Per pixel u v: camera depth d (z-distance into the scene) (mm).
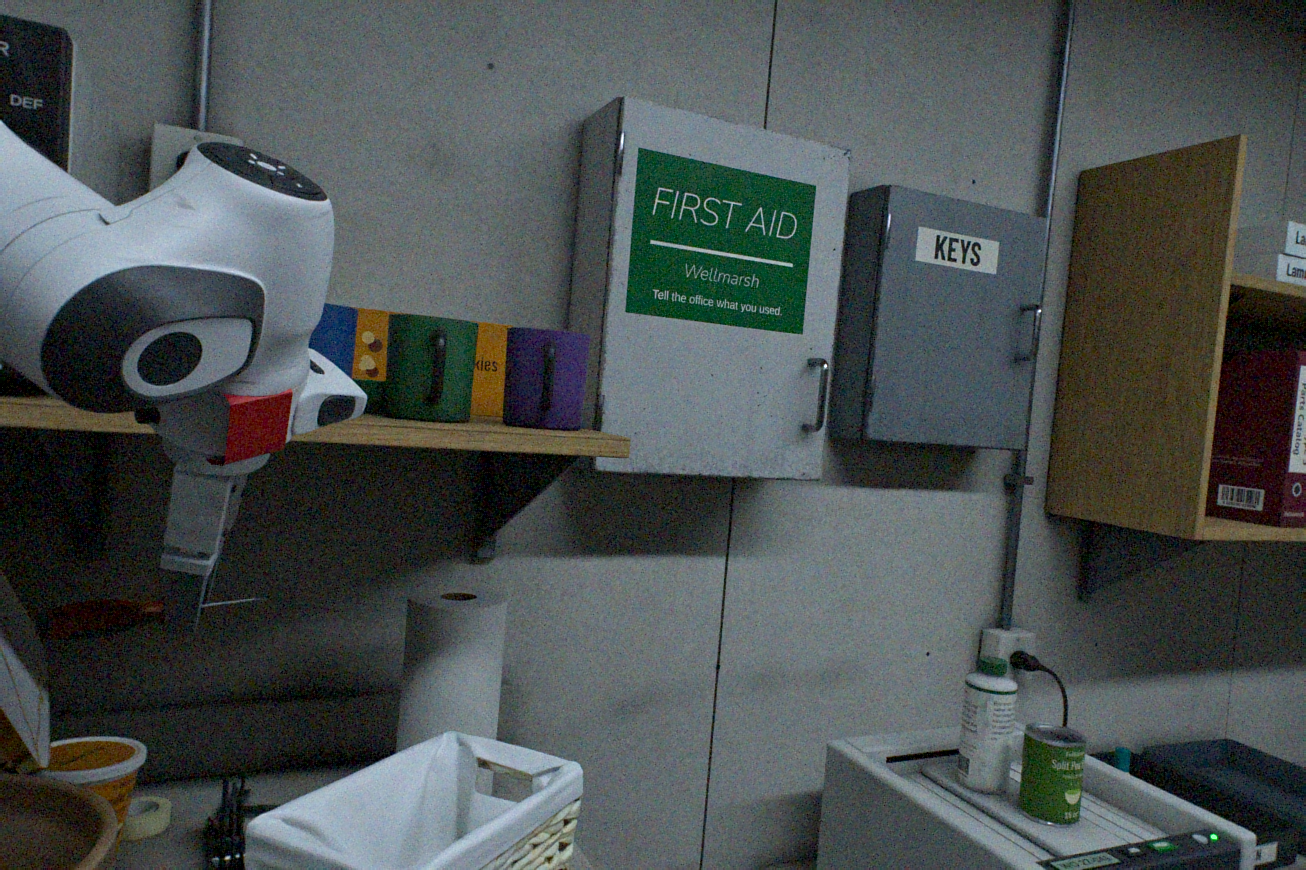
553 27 1212
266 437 584
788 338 1238
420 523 1180
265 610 1107
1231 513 1605
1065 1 1605
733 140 1179
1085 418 1603
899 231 1363
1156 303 1496
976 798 1281
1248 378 1594
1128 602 1791
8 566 993
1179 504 1440
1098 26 1644
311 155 1094
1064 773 1209
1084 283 1623
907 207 1366
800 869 1452
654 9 1273
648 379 1150
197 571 625
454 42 1158
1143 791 1295
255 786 1057
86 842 726
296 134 1086
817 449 1272
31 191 466
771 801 1453
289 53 1077
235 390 553
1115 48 1667
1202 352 1422
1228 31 1795
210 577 687
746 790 1430
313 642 1133
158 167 985
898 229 1362
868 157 1448
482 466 1201
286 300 536
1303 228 1522
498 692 1068
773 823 1457
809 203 1236
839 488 1469
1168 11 1719
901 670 1552
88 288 439
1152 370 1495
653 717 1350
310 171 1095
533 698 1265
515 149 1200
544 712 1274
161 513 1052
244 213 496
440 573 1196
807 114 1392
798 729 1466
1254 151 1856
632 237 1126
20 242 446
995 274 1452
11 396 691
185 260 475
